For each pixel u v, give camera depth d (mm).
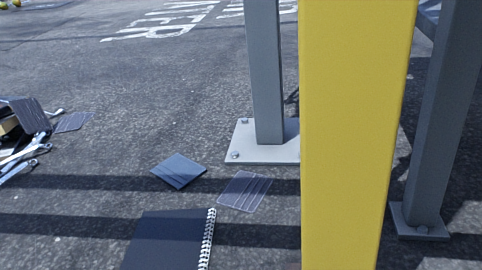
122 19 2132
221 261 492
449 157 423
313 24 203
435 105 390
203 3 2318
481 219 509
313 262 320
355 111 230
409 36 199
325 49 210
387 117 228
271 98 663
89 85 1175
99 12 2449
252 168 675
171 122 877
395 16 194
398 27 197
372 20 197
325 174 262
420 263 456
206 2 2340
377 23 197
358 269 315
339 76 218
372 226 284
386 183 258
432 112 397
